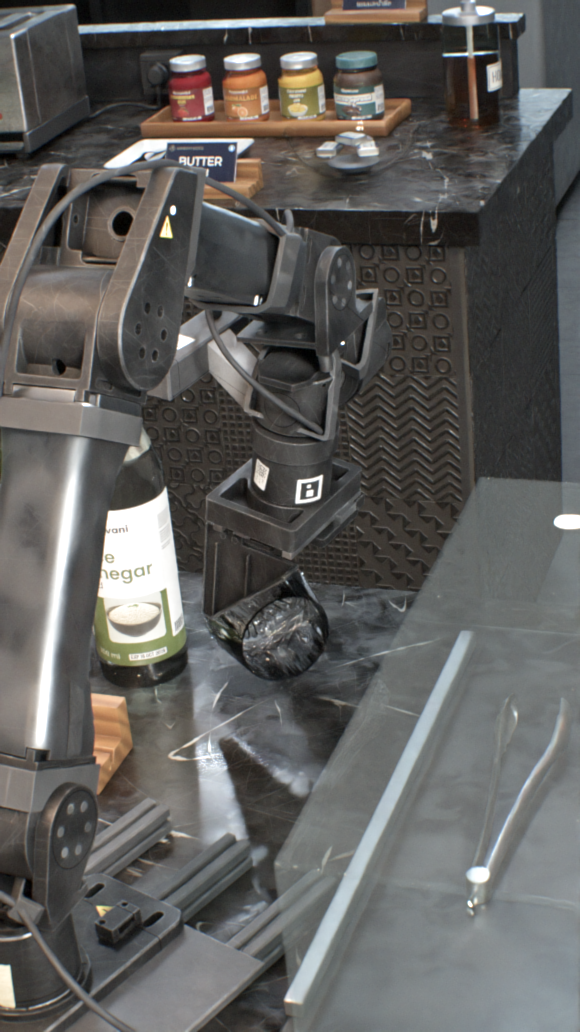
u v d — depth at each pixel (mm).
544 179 2799
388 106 2763
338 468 1229
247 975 942
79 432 867
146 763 1184
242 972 945
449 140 2591
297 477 1166
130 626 1242
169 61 2767
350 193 2380
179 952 965
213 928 1021
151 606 1238
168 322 903
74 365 882
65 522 877
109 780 1169
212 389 2551
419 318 2387
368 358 1168
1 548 890
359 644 1300
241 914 1030
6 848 874
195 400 2570
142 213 884
